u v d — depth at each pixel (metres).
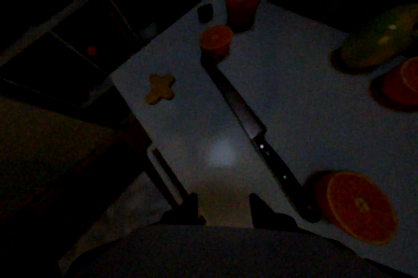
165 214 0.078
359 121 0.156
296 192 0.134
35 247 1.046
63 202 1.137
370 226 0.103
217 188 0.164
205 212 0.159
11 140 0.646
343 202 0.110
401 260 0.116
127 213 0.342
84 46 0.810
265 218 0.074
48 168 0.913
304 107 0.174
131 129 1.237
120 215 0.344
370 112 0.157
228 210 0.154
